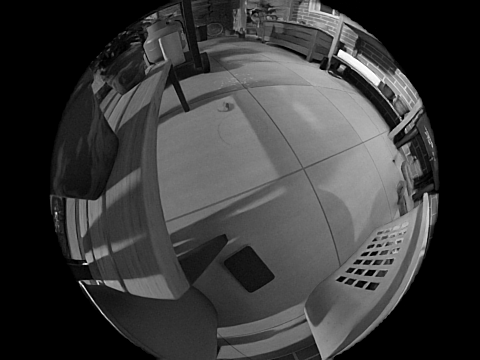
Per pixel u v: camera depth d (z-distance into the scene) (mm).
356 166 306
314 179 289
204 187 282
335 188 282
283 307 186
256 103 375
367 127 386
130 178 56
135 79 102
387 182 289
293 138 327
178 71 540
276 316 176
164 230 61
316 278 210
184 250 235
